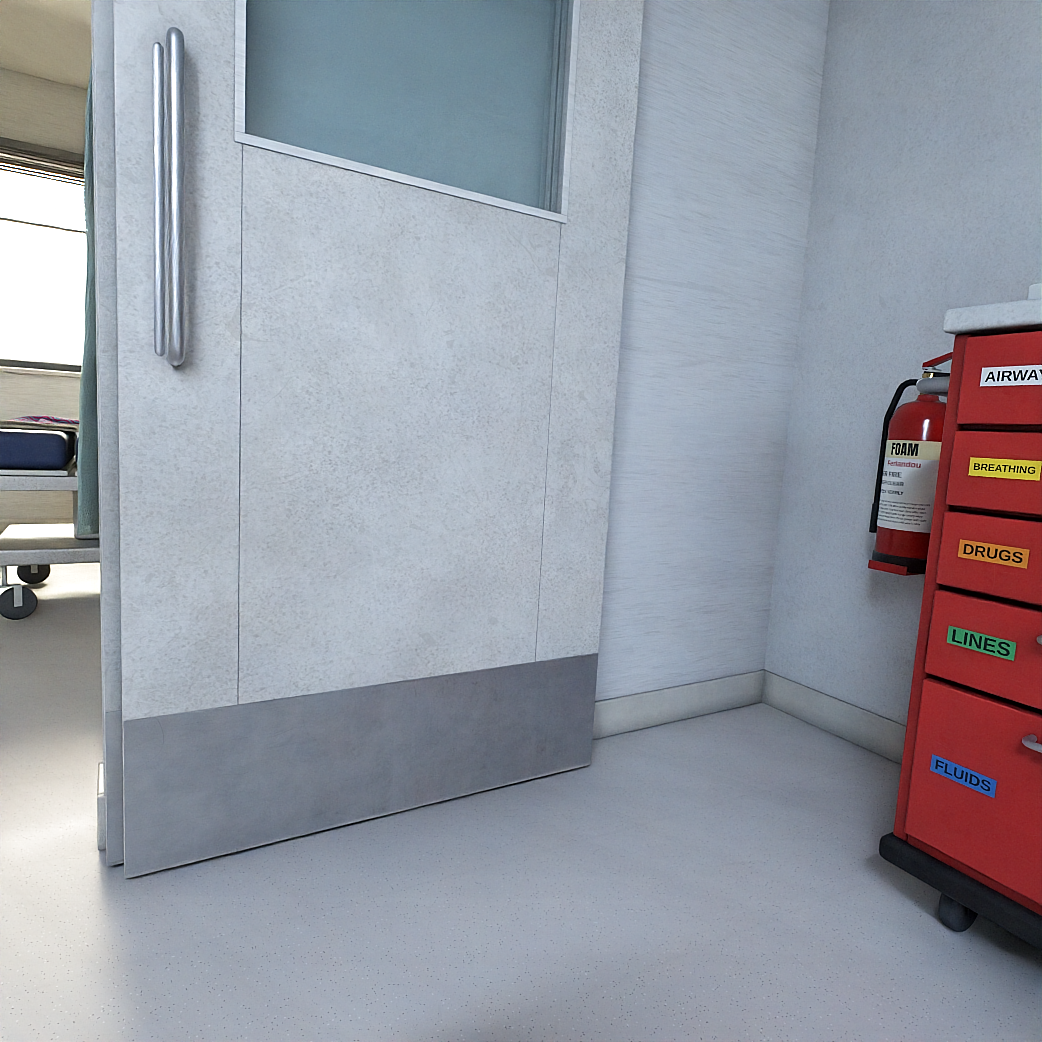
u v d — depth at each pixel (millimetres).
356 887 1145
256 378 1121
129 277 1014
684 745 1752
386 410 1239
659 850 1296
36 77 3853
